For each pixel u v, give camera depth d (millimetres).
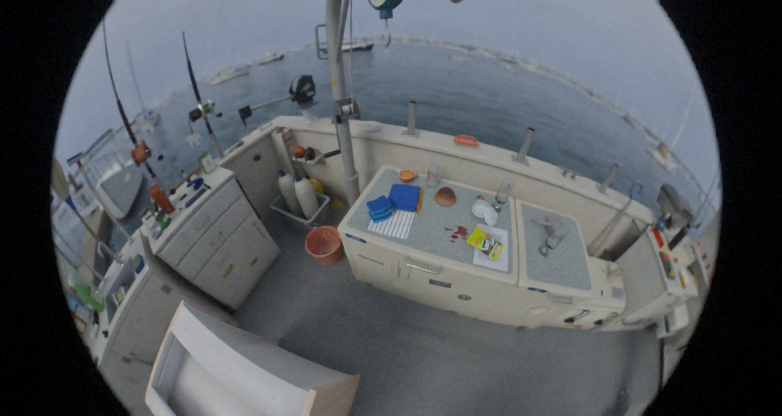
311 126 1457
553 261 715
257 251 1200
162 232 568
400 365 904
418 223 933
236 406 248
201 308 685
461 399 700
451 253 805
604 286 659
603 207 847
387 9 376
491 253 763
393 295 1256
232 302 994
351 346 993
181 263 639
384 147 1350
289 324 1066
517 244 817
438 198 1016
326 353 948
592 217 937
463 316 1112
